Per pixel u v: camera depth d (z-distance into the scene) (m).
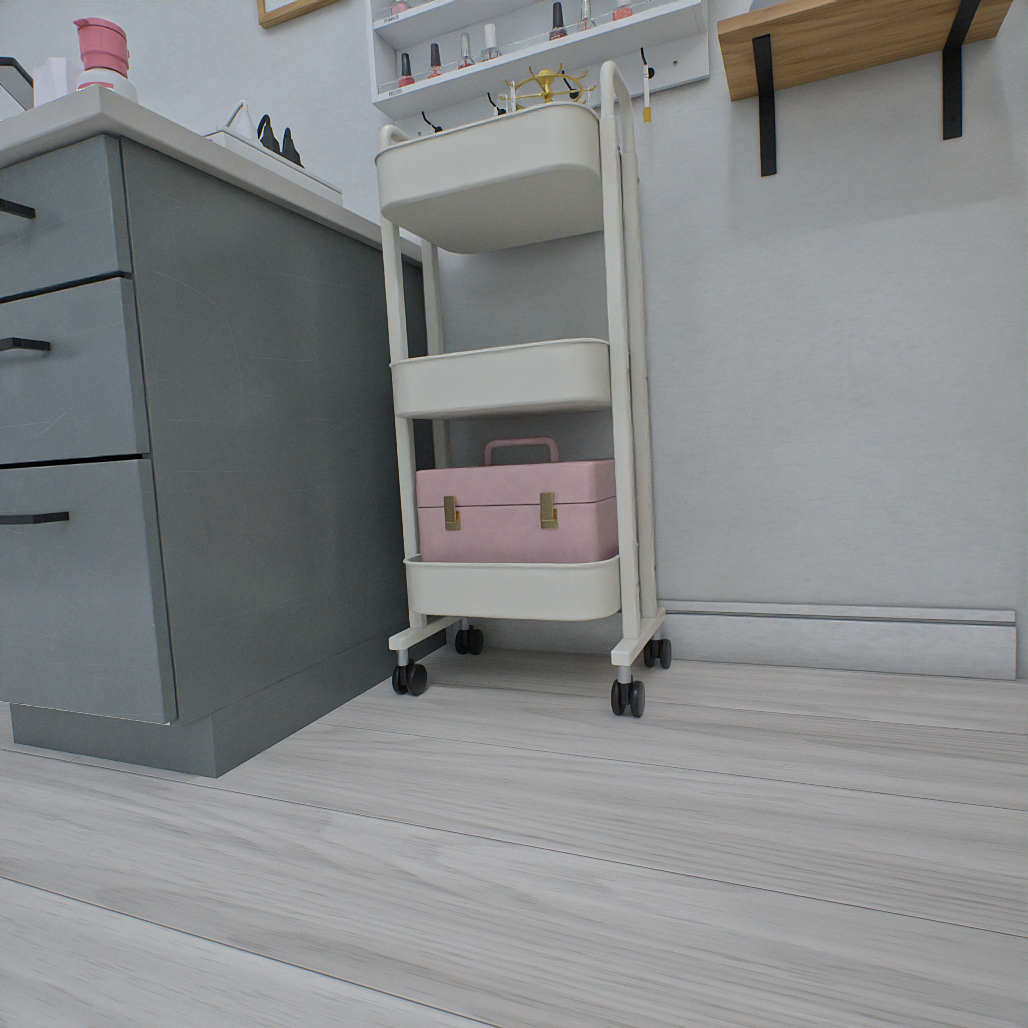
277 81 1.367
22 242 0.760
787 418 1.061
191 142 0.771
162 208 0.757
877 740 0.806
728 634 1.116
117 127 0.698
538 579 0.915
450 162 0.906
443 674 1.149
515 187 0.909
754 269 1.058
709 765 0.769
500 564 0.931
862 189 0.992
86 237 0.721
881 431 1.012
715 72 1.053
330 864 0.622
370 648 1.100
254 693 0.867
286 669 0.921
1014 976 0.450
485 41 1.136
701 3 0.977
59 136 0.710
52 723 0.919
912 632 1.012
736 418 1.090
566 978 0.471
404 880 0.591
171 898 0.586
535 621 1.248
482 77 1.130
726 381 1.090
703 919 0.521
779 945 0.490
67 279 0.738
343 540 1.042
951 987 0.444
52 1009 0.470
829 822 0.641
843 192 1.002
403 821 0.688
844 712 0.893
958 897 0.528
